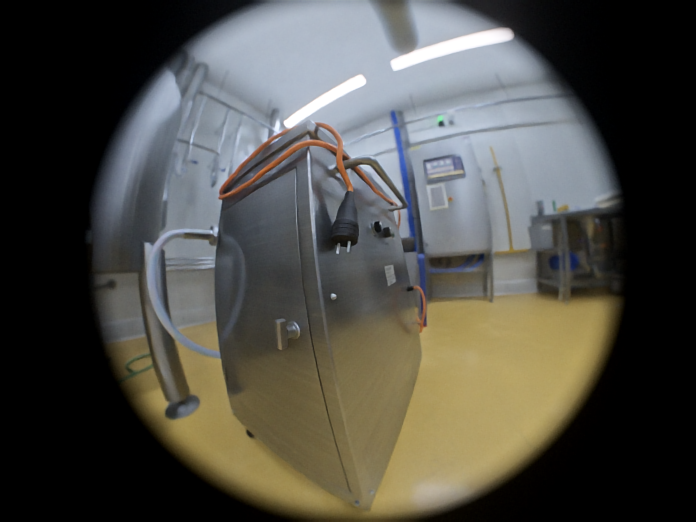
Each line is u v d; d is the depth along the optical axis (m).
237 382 0.331
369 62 1.518
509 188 1.742
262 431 0.281
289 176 0.268
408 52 1.112
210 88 1.354
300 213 0.245
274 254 0.266
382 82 1.847
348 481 0.168
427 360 0.825
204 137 1.443
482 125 1.832
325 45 1.245
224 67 1.199
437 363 0.778
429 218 1.944
